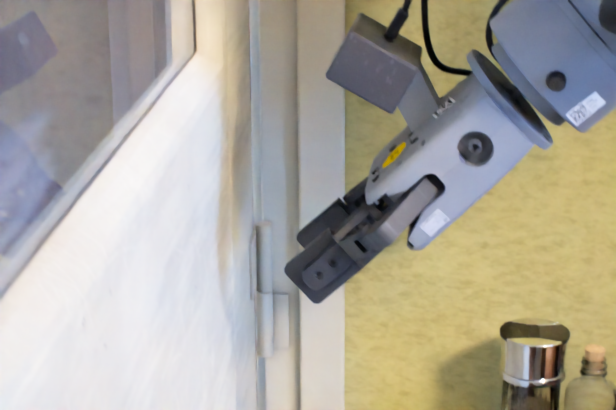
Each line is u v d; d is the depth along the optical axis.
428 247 1.020
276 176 1.012
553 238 1.008
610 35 0.740
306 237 0.874
